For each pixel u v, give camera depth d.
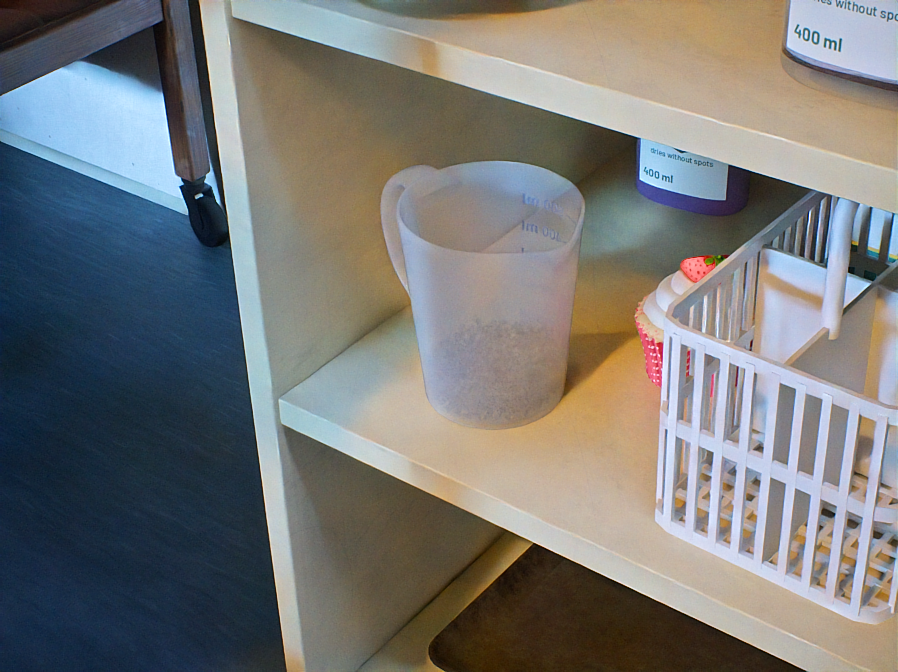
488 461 0.843
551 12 0.714
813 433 0.755
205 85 1.675
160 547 1.324
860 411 0.677
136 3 1.543
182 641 1.233
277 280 0.862
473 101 0.958
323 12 0.728
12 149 1.934
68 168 1.888
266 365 0.881
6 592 1.286
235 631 1.240
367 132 0.884
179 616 1.256
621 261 1.004
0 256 1.725
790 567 0.761
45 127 1.898
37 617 1.261
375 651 1.077
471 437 0.860
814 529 0.725
